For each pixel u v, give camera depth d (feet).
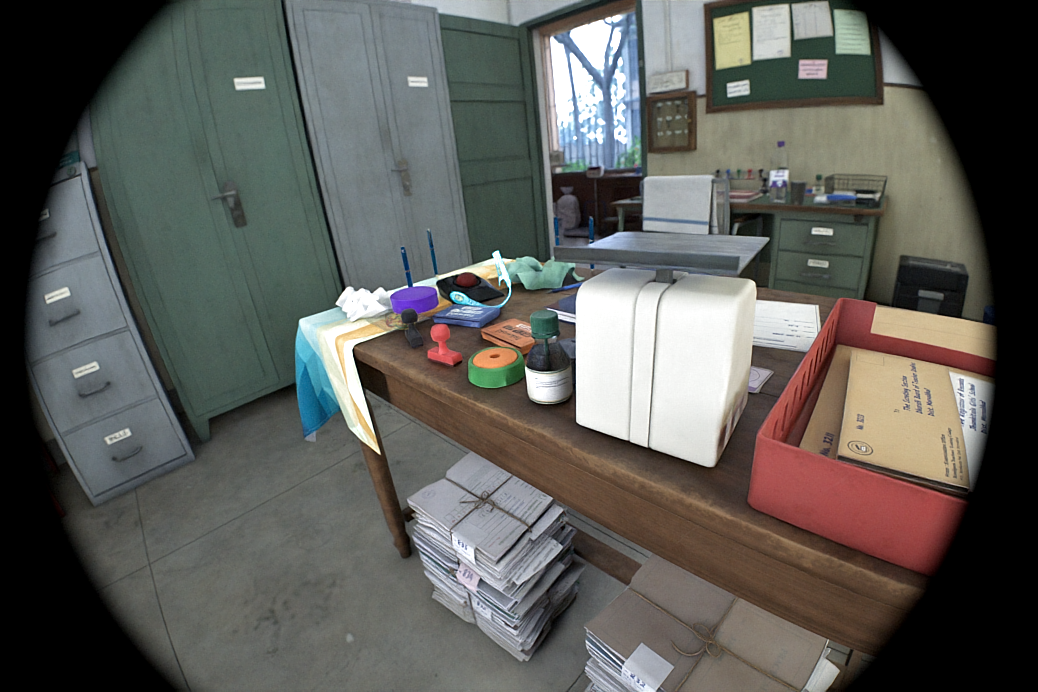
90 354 4.596
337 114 6.596
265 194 6.113
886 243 6.849
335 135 6.659
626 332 1.229
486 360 1.849
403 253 2.799
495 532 2.756
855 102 6.321
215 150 5.483
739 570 1.260
